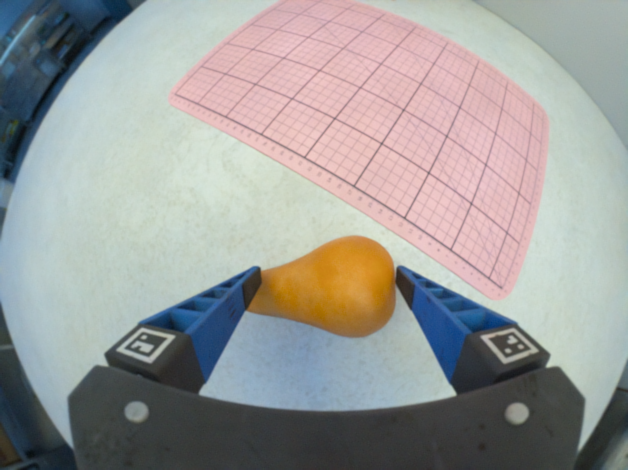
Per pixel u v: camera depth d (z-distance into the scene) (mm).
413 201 206
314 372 188
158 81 254
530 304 185
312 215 210
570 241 192
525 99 223
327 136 219
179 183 222
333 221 208
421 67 232
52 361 191
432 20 255
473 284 191
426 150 213
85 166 240
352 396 183
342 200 211
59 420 165
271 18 260
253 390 187
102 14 1651
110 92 264
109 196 227
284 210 212
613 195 195
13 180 1377
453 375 70
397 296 196
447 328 81
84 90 281
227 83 238
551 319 179
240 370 190
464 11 264
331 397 183
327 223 208
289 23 255
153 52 272
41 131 285
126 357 51
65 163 247
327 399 183
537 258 192
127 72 269
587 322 170
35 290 213
